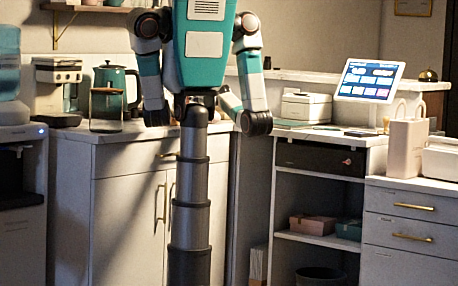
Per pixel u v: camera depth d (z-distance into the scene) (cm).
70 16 432.5
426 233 387.3
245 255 451.9
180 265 368.9
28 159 387.7
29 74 396.9
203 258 370.1
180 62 358.5
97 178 378.8
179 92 364.4
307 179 449.6
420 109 430.4
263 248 446.6
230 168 443.9
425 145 401.4
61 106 407.1
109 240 387.4
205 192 370.0
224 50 365.6
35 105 397.2
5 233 371.4
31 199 377.5
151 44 357.6
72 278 388.5
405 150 394.5
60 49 430.1
